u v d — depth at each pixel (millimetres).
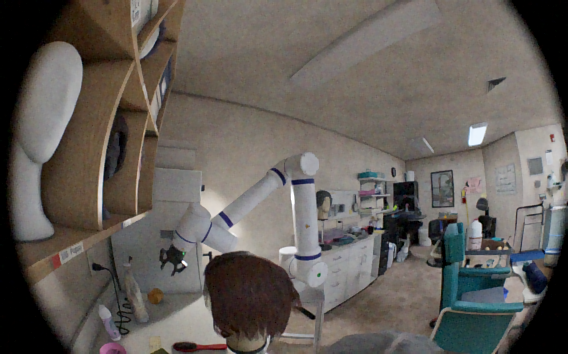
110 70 181
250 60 1065
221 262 324
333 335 1142
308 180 885
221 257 341
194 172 823
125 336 217
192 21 622
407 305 1334
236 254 358
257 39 864
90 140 168
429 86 1103
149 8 177
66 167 129
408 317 1114
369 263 1954
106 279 383
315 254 844
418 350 66
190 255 751
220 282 270
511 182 1299
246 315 250
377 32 664
